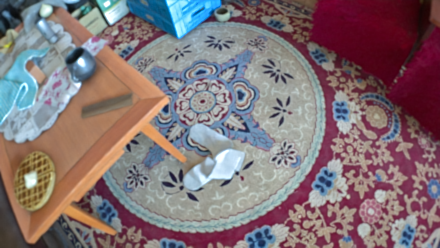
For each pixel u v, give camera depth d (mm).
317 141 1050
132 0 1504
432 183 865
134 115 614
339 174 966
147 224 955
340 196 921
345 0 951
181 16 1339
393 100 1032
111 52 748
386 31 877
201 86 1262
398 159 952
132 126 599
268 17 1476
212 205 971
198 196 995
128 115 616
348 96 1139
